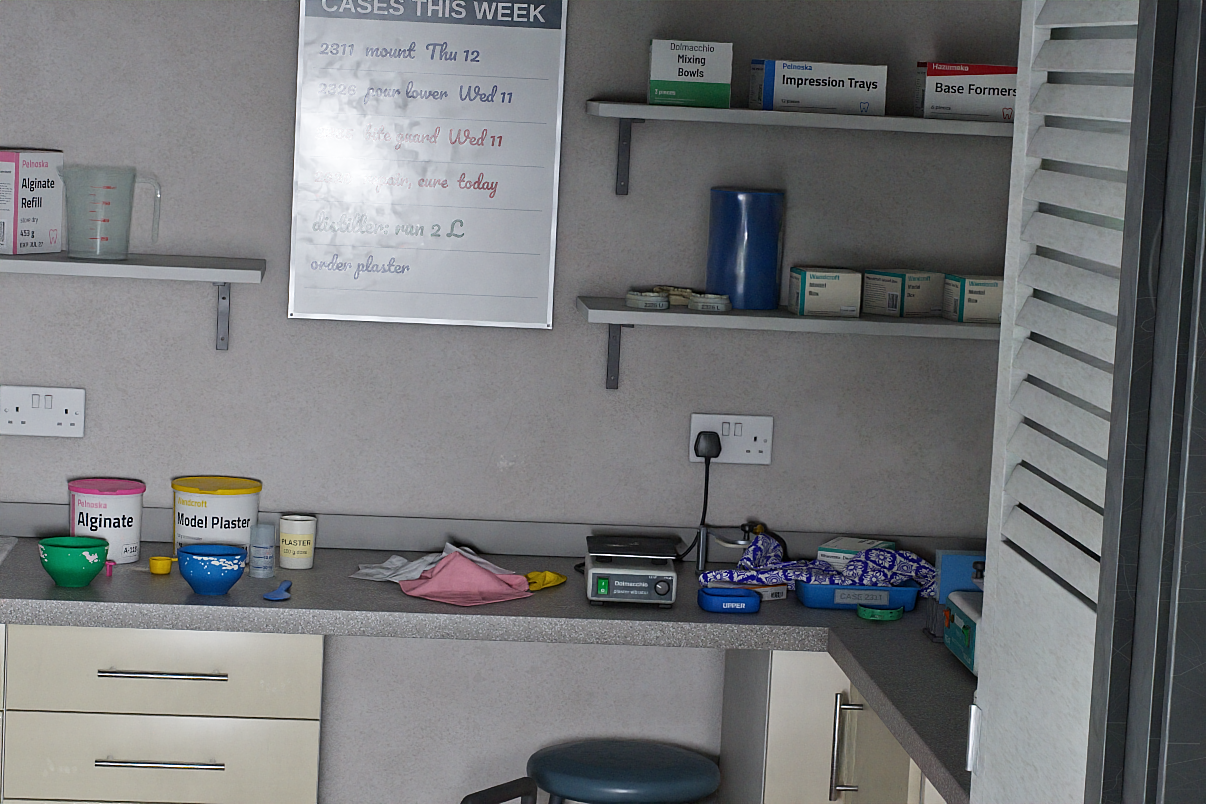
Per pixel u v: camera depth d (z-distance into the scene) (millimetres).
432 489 5319
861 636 4724
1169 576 1571
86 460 5265
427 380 5296
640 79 5264
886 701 4262
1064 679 2788
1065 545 2853
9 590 4750
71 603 4689
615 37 5252
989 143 5326
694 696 5400
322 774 5363
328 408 5288
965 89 5097
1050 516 2879
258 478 5293
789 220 5314
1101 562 1644
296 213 5233
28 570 4937
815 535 5372
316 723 4782
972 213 5338
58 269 4947
